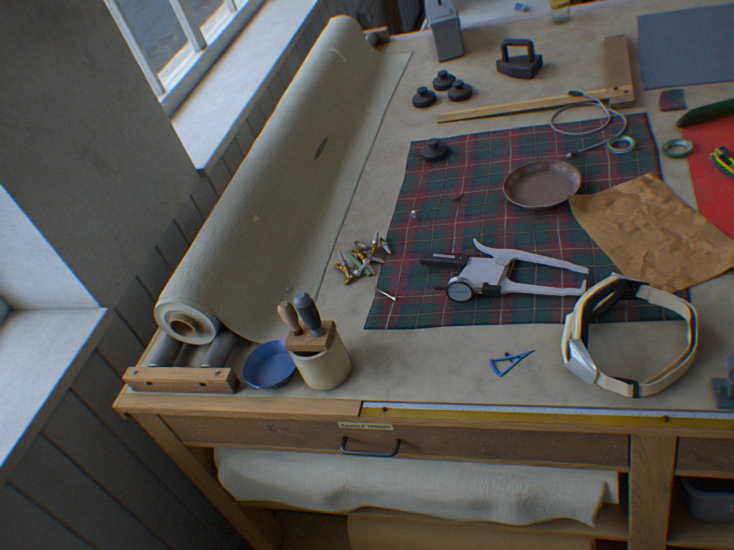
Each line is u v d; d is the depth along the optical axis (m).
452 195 1.547
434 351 1.207
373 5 3.283
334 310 1.361
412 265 1.399
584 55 1.883
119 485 1.501
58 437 1.338
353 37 2.139
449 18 2.001
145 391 1.327
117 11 1.970
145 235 1.619
